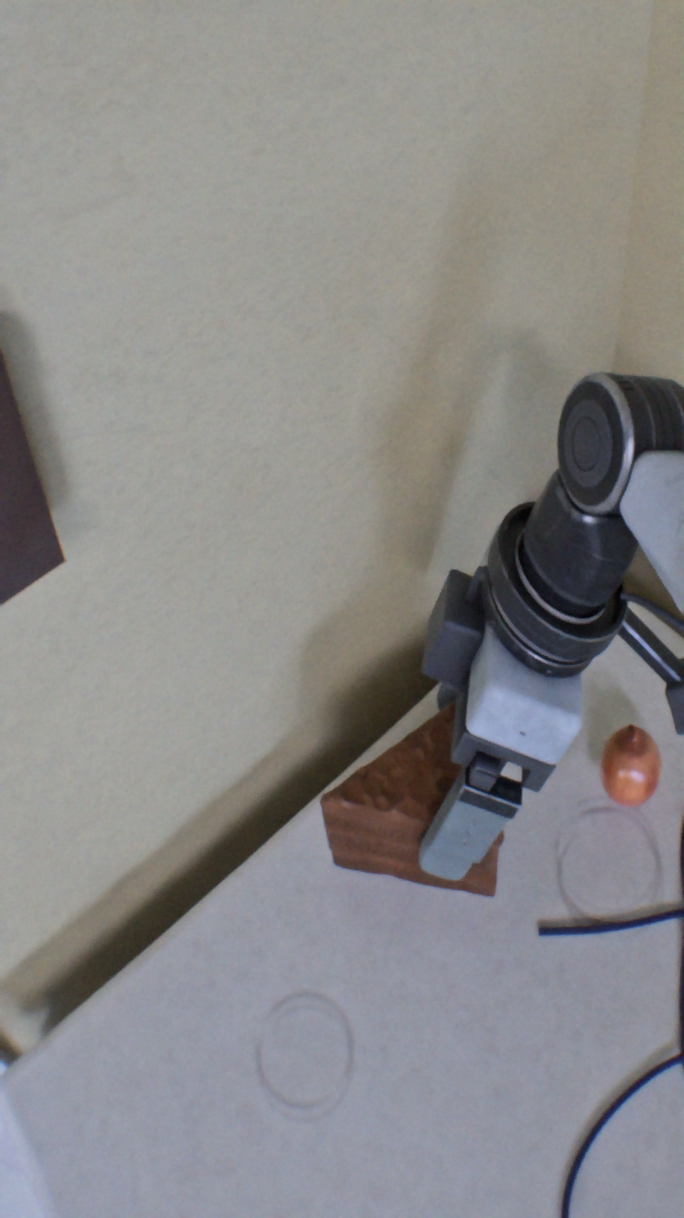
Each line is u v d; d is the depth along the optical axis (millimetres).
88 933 452
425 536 572
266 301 386
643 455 297
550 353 604
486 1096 383
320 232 394
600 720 547
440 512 575
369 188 407
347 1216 338
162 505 384
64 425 324
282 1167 351
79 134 280
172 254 335
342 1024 405
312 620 511
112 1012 395
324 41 349
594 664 580
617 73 528
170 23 290
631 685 568
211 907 444
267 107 341
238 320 377
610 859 478
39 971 429
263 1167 350
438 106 420
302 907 449
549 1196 349
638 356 664
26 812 381
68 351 313
